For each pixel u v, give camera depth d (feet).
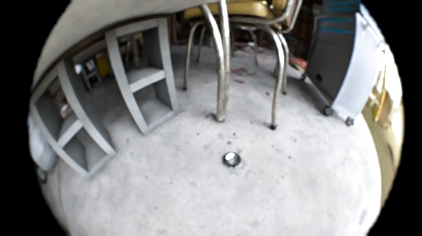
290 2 0.492
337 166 0.934
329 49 1.395
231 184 0.963
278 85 1.140
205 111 1.705
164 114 1.501
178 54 4.957
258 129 1.465
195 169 1.067
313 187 0.830
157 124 1.436
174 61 3.909
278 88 1.160
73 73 0.455
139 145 1.223
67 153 0.439
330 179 0.835
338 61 1.179
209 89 2.194
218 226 0.681
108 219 0.498
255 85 2.411
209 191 0.913
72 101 0.439
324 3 0.836
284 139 1.340
